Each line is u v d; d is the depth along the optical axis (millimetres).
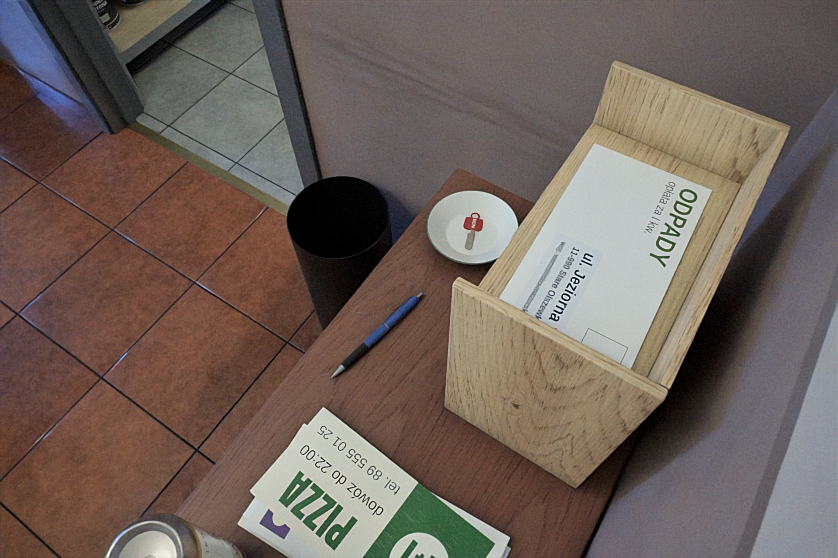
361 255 1108
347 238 1381
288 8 979
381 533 545
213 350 1531
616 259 484
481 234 716
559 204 514
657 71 689
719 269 402
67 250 1702
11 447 1411
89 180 1837
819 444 217
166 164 1864
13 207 1788
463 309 418
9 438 1422
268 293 1615
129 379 1494
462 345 467
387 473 573
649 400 365
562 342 377
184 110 1987
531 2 716
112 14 2001
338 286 1181
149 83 2060
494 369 466
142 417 1442
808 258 363
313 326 1561
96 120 1909
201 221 1746
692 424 422
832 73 585
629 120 542
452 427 603
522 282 475
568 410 444
